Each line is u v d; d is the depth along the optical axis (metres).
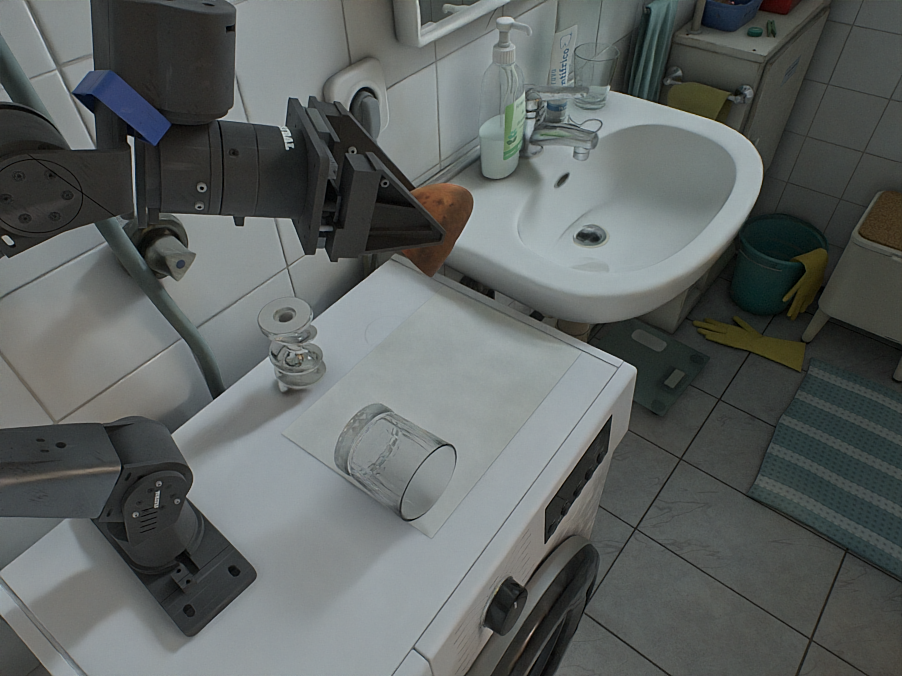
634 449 1.695
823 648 1.350
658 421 1.755
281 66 0.672
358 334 0.813
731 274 2.163
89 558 0.617
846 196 1.891
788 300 1.986
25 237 0.362
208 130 0.405
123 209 0.379
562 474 0.670
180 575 0.583
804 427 1.719
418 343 0.799
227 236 0.715
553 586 0.758
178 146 0.392
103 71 0.353
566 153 1.024
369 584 0.591
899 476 1.611
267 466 0.682
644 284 0.804
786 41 1.445
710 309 2.050
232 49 0.379
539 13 1.003
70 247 0.581
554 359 0.774
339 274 0.898
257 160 0.412
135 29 0.342
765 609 1.406
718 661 1.336
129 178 0.373
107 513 0.519
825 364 1.868
